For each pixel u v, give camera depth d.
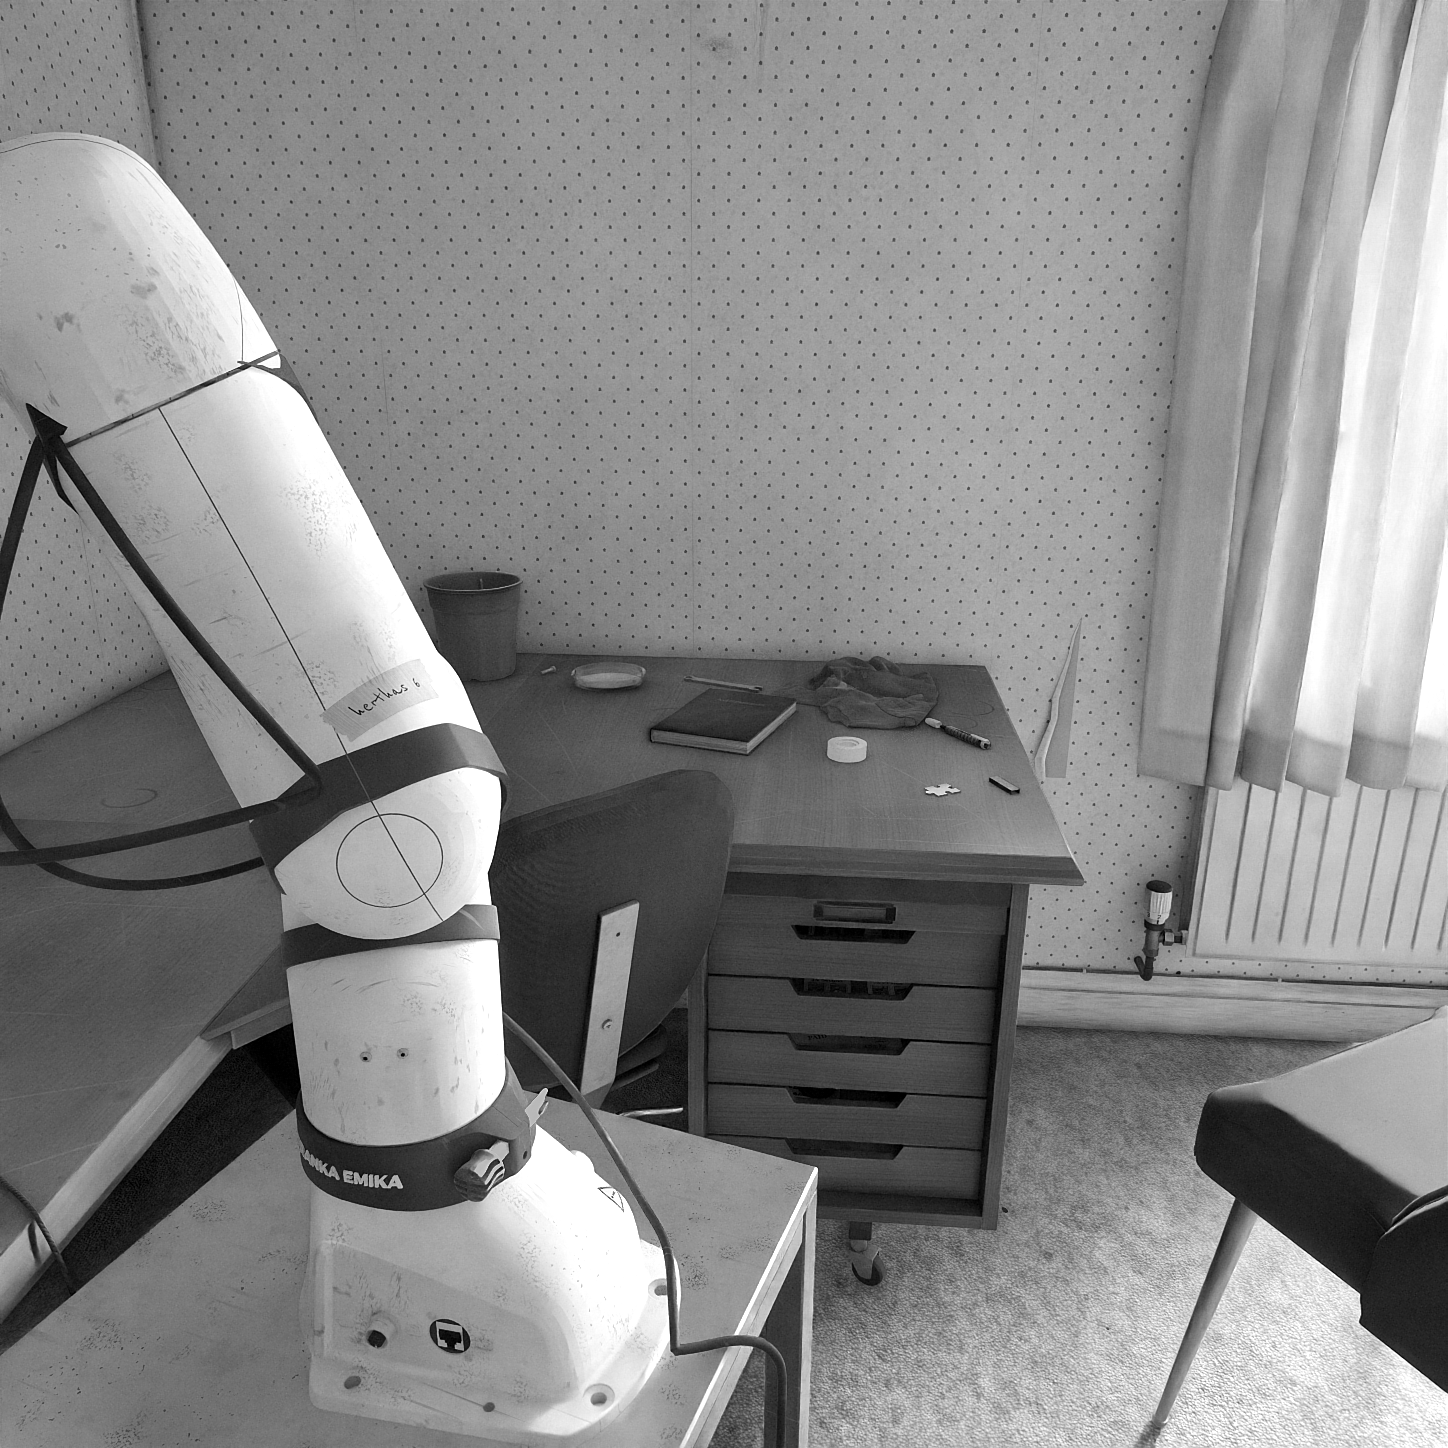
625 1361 0.646
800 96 1.838
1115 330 1.905
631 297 1.952
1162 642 1.951
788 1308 0.823
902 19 1.793
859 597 2.077
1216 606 1.882
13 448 1.636
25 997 1.034
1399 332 1.714
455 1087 0.621
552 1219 0.644
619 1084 1.469
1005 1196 1.842
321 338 2.016
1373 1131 1.227
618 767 1.585
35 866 1.284
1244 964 2.235
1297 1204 1.206
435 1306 0.622
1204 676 1.923
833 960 1.456
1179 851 2.175
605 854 1.104
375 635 0.524
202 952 1.110
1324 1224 1.179
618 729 1.735
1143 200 1.842
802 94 1.836
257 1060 1.455
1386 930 2.083
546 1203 0.648
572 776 1.552
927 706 1.811
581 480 2.054
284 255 1.978
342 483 0.545
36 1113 0.882
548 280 1.955
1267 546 1.824
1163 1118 2.026
